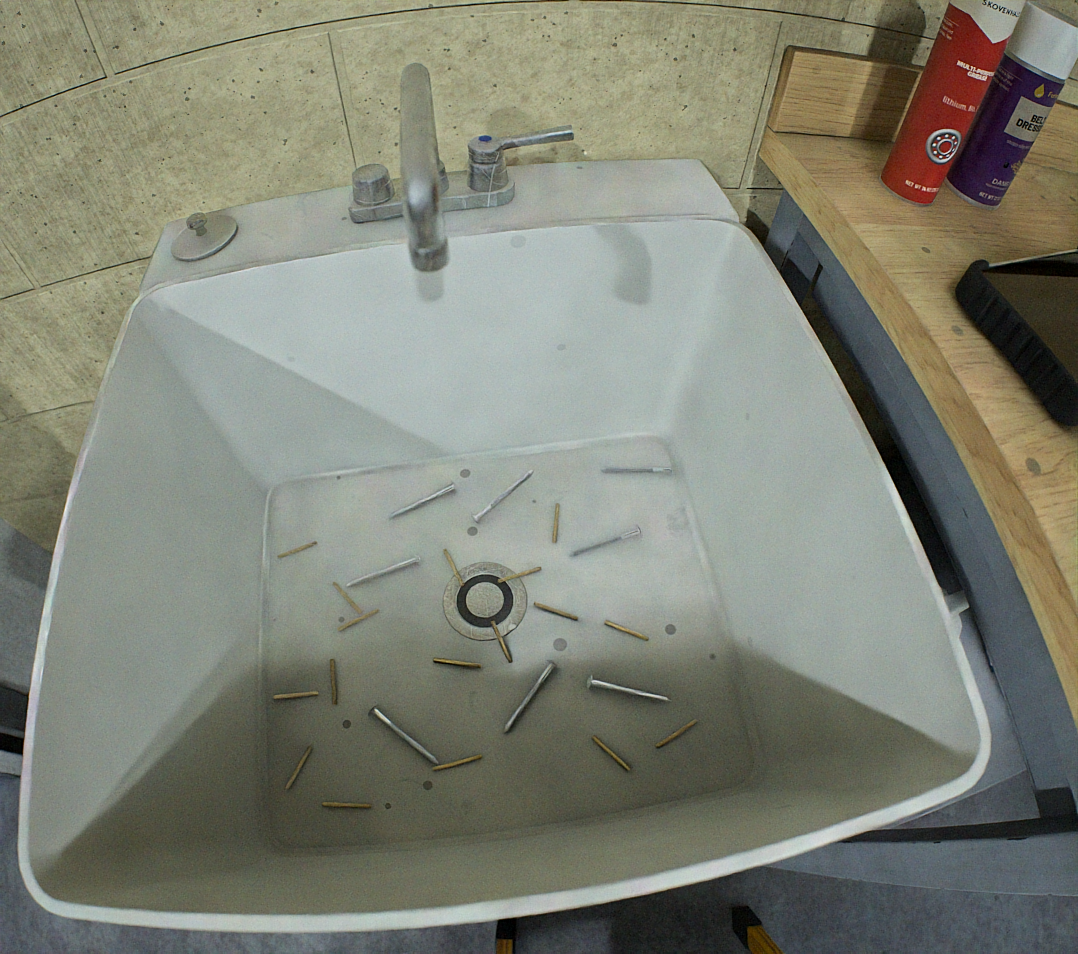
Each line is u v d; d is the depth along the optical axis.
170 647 0.442
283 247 0.482
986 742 0.269
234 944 0.855
